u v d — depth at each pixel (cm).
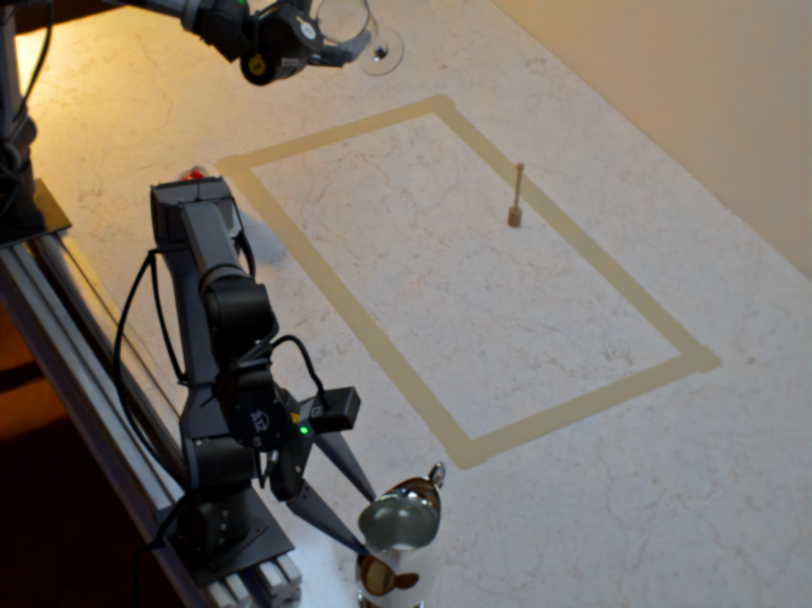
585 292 243.8
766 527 210.6
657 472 217.7
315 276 246.0
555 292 243.7
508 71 285.7
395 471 217.8
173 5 217.2
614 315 240.1
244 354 163.9
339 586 203.8
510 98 279.8
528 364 232.6
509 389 229.0
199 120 274.6
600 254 250.1
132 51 289.7
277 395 165.2
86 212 256.9
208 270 172.2
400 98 279.5
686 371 231.6
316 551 207.9
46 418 324.4
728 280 245.9
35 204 247.6
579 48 282.1
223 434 194.7
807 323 239.1
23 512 306.7
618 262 248.8
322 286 244.4
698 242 252.3
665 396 228.0
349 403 169.2
